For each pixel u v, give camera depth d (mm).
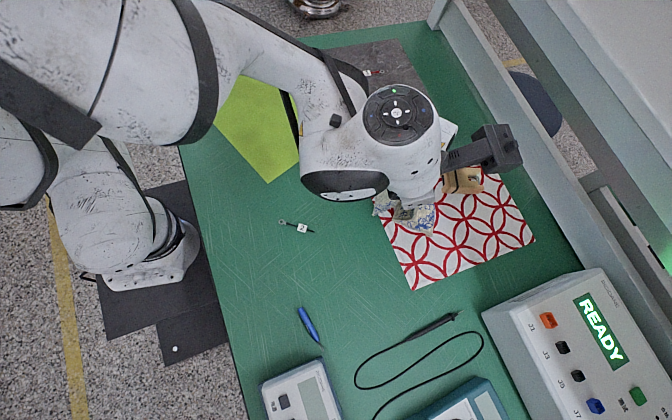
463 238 708
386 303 630
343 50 840
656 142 327
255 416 528
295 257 631
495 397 562
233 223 634
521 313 563
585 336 568
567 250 743
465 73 890
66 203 416
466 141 806
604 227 659
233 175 670
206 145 683
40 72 165
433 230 702
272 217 652
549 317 563
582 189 685
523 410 602
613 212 706
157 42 192
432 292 653
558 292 590
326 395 490
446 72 879
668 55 359
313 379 494
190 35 209
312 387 490
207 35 219
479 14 2252
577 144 1970
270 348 567
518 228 741
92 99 185
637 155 545
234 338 563
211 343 1248
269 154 697
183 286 758
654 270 667
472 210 737
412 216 616
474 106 852
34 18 153
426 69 871
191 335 1246
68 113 180
